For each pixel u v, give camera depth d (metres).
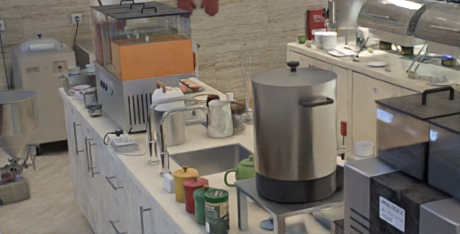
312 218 2.449
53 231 4.581
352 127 5.344
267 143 2.126
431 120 1.343
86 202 4.299
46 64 5.872
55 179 5.507
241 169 2.676
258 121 2.139
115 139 3.294
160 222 2.735
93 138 3.783
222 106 3.348
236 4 7.059
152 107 2.996
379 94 4.947
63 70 5.939
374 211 1.437
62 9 6.392
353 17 5.907
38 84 5.885
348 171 1.509
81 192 4.421
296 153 2.098
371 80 5.014
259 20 7.202
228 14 7.050
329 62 5.517
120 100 3.490
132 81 3.420
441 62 4.661
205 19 6.964
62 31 6.438
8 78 6.346
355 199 1.499
